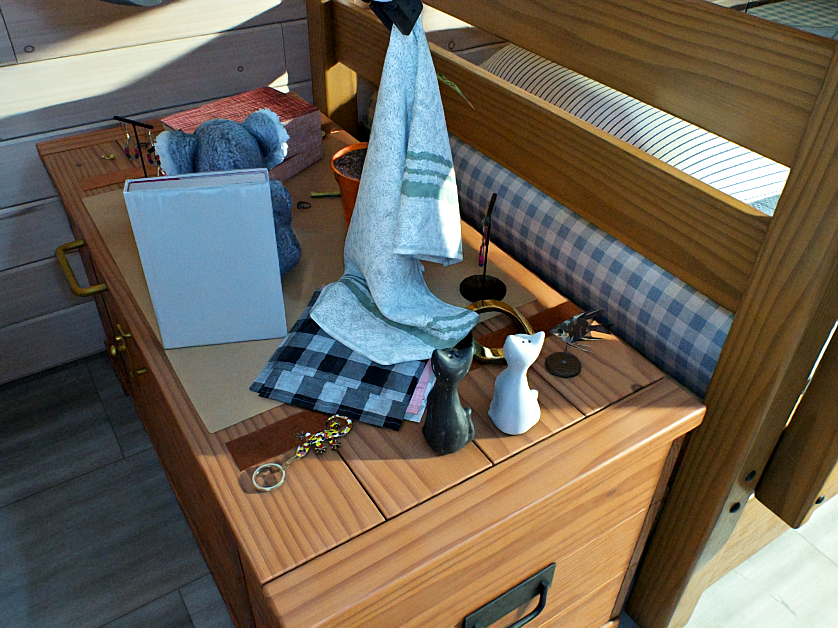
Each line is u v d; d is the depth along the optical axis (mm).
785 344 694
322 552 597
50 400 1420
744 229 715
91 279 1277
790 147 646
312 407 722
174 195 676
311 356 767
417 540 606
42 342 1445
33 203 1293
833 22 1841
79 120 1257
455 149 1245
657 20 722
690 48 700
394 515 628
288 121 1047
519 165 986
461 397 742
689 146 994
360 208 763
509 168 1008
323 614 553
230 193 686
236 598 907
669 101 742
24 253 1329
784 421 794
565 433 705
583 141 866
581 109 1120
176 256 718
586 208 900
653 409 733
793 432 829
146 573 1128
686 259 790
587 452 686
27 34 1145
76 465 1294
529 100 932
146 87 1288
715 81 689
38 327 1423
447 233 756
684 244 786
